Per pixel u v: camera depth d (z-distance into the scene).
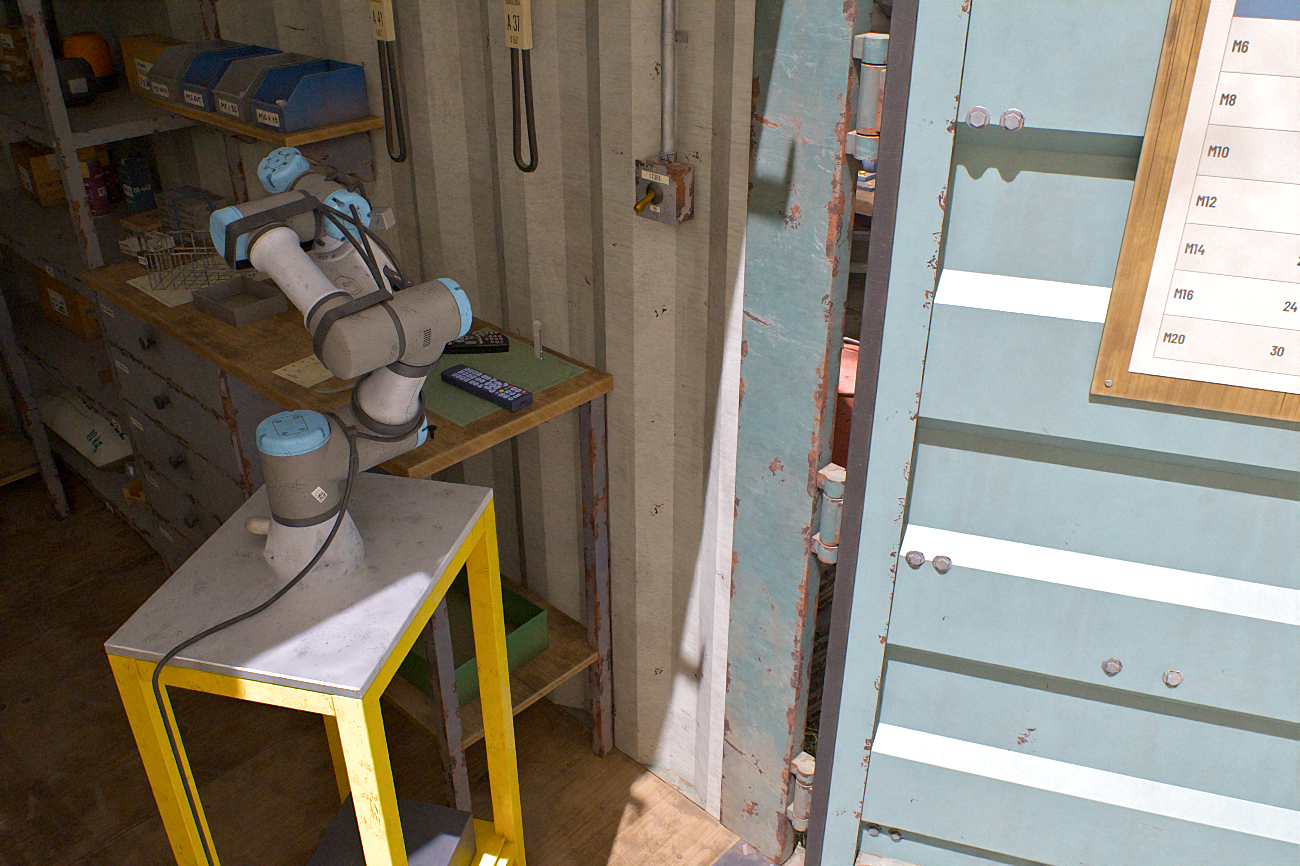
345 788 1.953
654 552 2.066
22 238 2.844
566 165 1.870
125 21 2.833
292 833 2.188
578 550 2.277
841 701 1.765
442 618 1.838
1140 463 1.454
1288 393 1.304
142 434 2.559
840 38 1.365
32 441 3.069
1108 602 1.531
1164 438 1.392
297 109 2.024
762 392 1.686
